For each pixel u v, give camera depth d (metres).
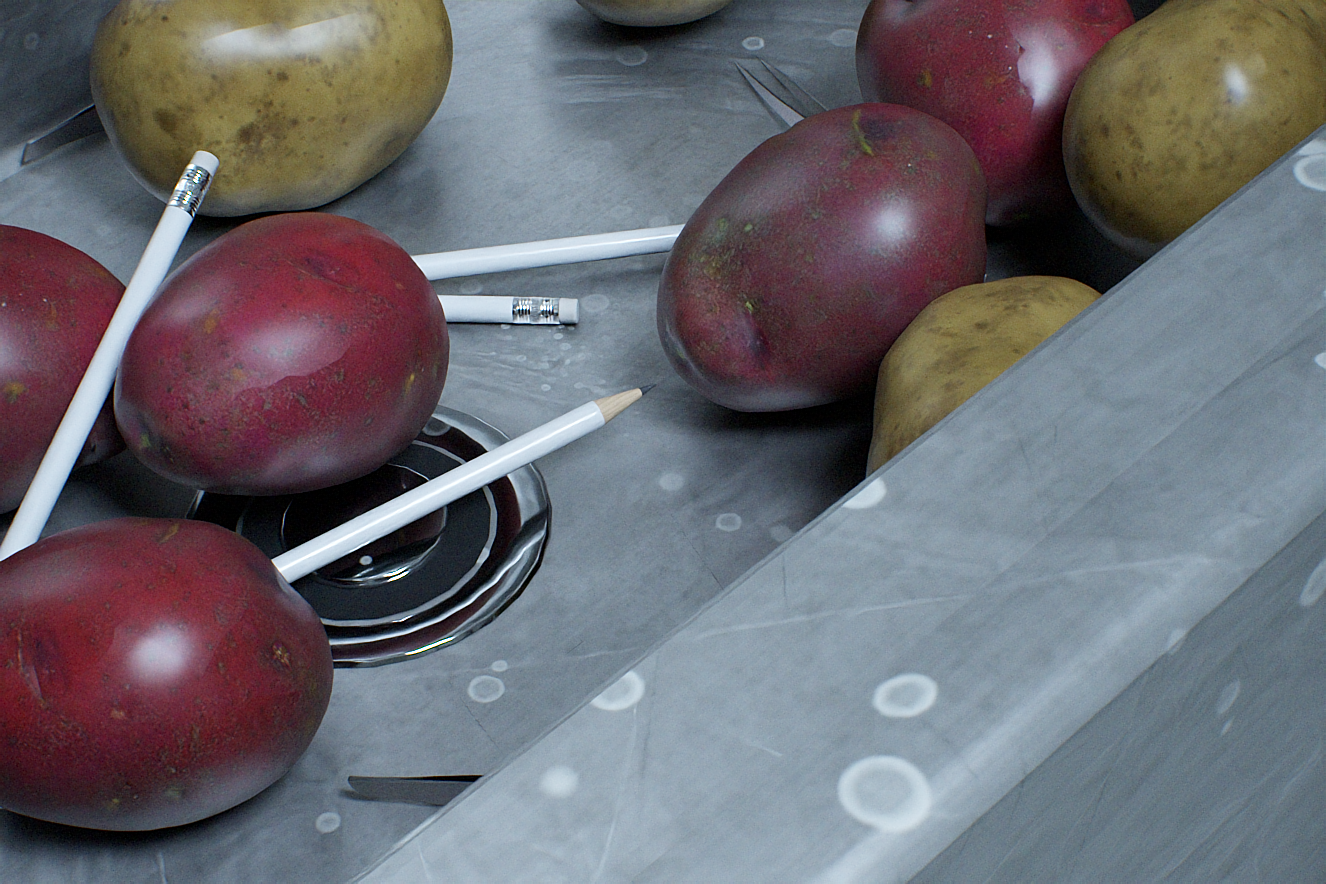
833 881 0.260
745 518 0.678
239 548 0.601
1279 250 0.324
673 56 0.816
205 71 0.722
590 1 0.801
